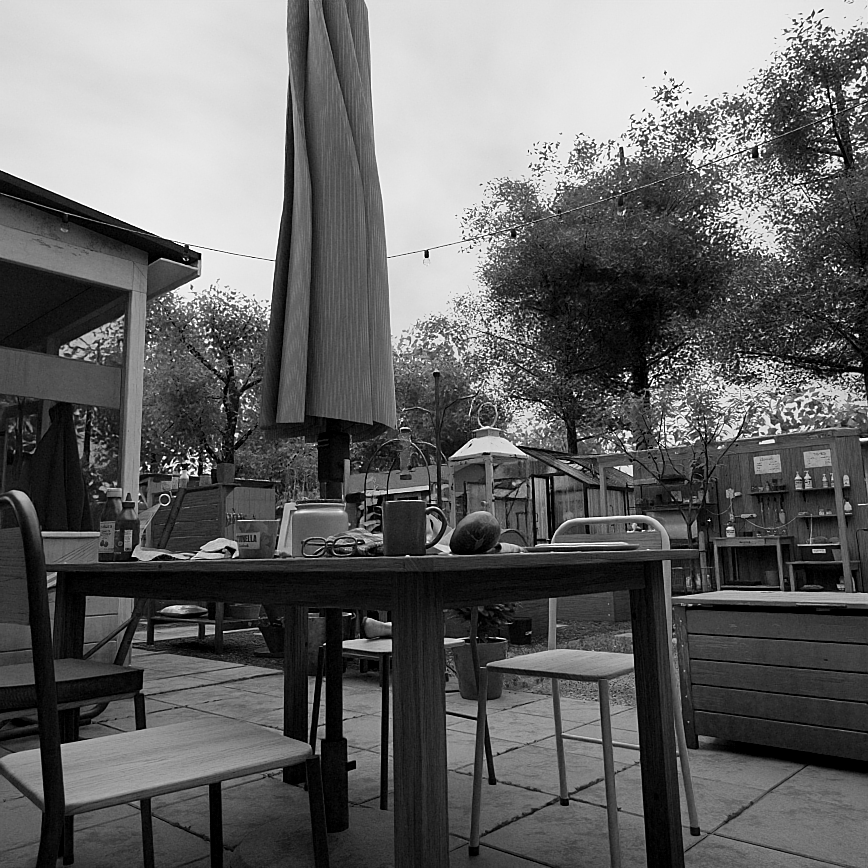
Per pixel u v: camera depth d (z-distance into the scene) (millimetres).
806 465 10166
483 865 1790
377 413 1831
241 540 1858
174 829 2077
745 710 2658
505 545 1418
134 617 3555
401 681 1121
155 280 4707
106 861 1870
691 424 6465
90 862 1867
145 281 4466
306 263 1853
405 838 1084
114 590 1835
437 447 4366
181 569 1519
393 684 1132
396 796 1104
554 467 11812
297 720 2485
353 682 4374
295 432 2043
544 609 6697
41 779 1008
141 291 4439
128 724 3413
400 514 1281
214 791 1356
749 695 2654
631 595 1699
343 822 1763
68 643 1987
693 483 11223
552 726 3171
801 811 2108
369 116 2063
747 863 1772
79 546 3995
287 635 2545
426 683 1108
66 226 4159
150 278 4672
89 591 1930
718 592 3127
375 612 4886
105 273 4290
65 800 917
